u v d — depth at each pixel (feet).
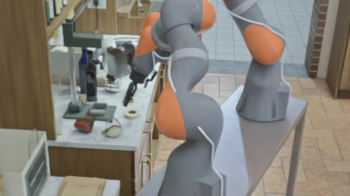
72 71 8.518
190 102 6.070
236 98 9.382
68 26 8.102
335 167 13.001
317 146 13.826
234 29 21.546
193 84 6.399
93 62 9.013
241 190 7.023
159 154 13.269
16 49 7.447
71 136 8.226
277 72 8.627
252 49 8.162
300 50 19.716
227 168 7.462
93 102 8.926
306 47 19.999
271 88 8.539
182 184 6.407
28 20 7.242
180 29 6.448
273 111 8.724
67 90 9.518
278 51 8.137
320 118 15.159
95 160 8.249
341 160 13.293
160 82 12.718
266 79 8.514
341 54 15.659
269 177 12.543
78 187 6.963
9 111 7.907
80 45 8.250
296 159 9.818
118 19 12.060
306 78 17.540
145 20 8.237
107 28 12.084
